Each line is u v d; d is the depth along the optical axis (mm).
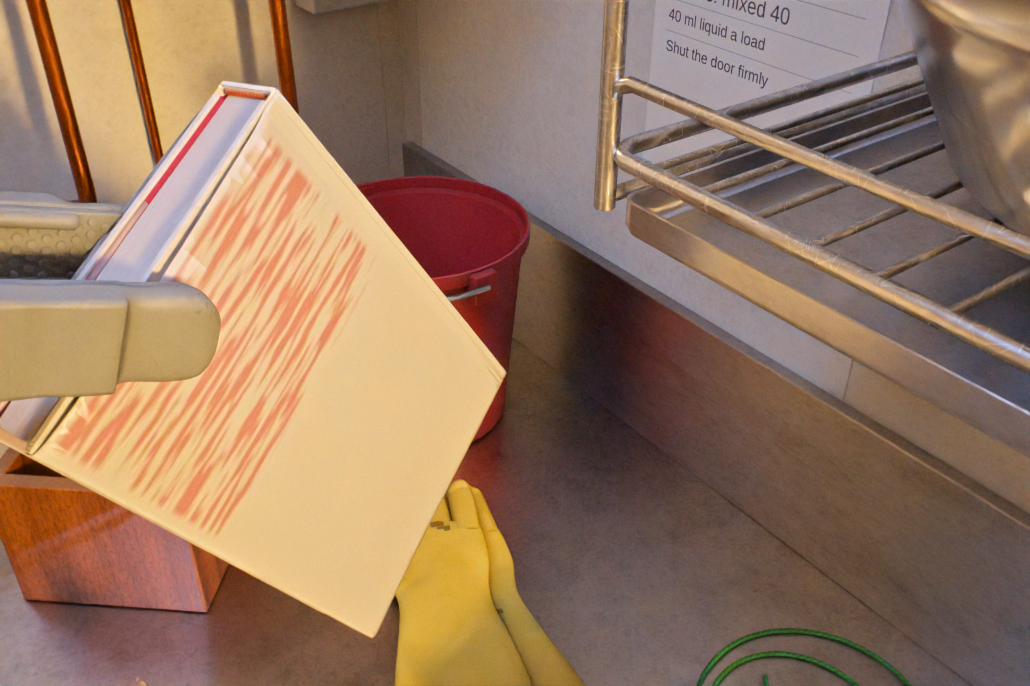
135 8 965
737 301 840
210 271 312
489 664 746
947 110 365
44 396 267
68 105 837
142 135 1025
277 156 326
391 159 1220
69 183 1003
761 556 861
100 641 783
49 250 311
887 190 324
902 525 755
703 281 866
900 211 386
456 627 773
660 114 839
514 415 1022
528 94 984
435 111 1141
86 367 269
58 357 264
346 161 1183
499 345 935
